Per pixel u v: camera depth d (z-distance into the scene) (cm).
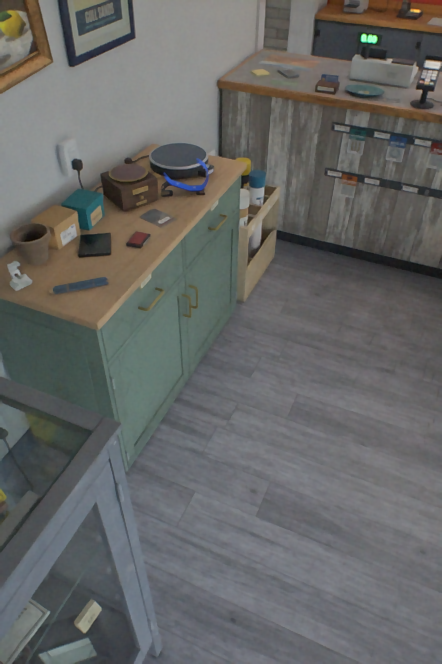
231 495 199.8
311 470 208.2
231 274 246.2
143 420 198.8
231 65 287.2
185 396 235.5
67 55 169.0
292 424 224.7
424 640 163.9
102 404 171.3
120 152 212.4
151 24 207.0
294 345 260.4
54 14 159.0
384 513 195.1
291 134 278.8
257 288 293.7
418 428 224.0
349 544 186.3
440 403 234.3
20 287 152.6
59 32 162.9
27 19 148.2
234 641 163.1
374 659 159.9
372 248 301.5
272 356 254.6
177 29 225.7
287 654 160.6
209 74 265.8
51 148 174.4
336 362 252.2
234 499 198.6
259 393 237.3
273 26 449.5
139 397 189.2
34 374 176.7
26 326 159.8
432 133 250.3
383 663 159.2
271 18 446.2
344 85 269.6
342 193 286.8
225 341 261.9
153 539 186.8
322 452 214.5
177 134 252.6
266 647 162.0
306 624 166.9
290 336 265.2
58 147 176.3
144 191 185.5
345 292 292.0
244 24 287.6
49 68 163.4
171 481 203.9
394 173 269.5
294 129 276.7
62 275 157.9
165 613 168.8
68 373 167.1
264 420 226.1
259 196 270.9
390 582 176.8
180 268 188.7
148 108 222.3
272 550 184.3
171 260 179.6
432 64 240.4
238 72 283.1
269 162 293.8
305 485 203.3
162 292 172.2
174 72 233.6
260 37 309.3
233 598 172.4
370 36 260.1
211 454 213.2
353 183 280.3
